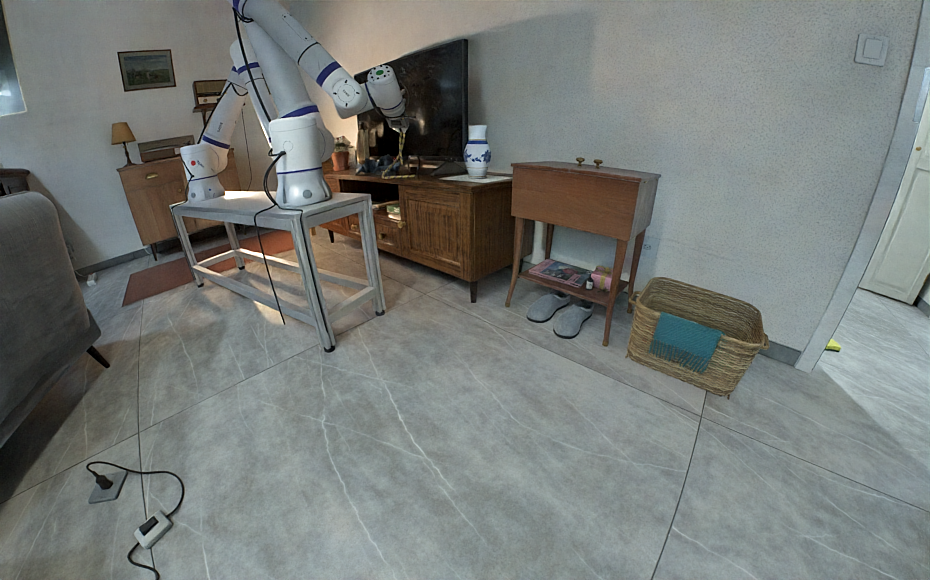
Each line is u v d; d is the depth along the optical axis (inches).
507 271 67.65
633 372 38.59
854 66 21.55
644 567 18.48
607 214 37.02
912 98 18.39
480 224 47.52
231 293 58.02
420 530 21.79
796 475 22.84
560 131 50.13
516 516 22.97
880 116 21.62
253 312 51.27
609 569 18.70
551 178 40.13
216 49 79.20
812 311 33.91
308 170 36.36
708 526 20.46
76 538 15.03
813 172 28.97
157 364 36.81
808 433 26.89
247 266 71.60
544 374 38.73
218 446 26.64
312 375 37.60
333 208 37.28
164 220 75.73
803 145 28.70
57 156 54.90
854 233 27.69
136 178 66.04
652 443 28.70
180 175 75.55
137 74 64.22
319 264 71.72
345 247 82.66
